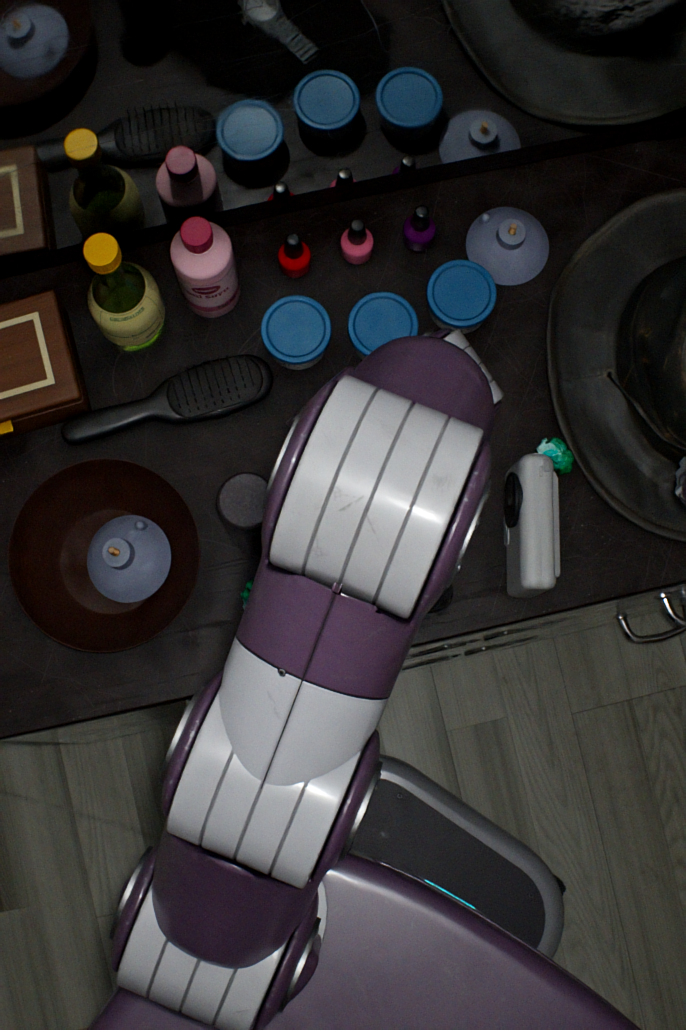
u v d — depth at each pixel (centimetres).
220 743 64.0
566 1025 87.8
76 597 128.0
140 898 74.7
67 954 199.4
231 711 63.9
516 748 204.5
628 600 154.2
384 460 57.1
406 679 206.4
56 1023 197.6
